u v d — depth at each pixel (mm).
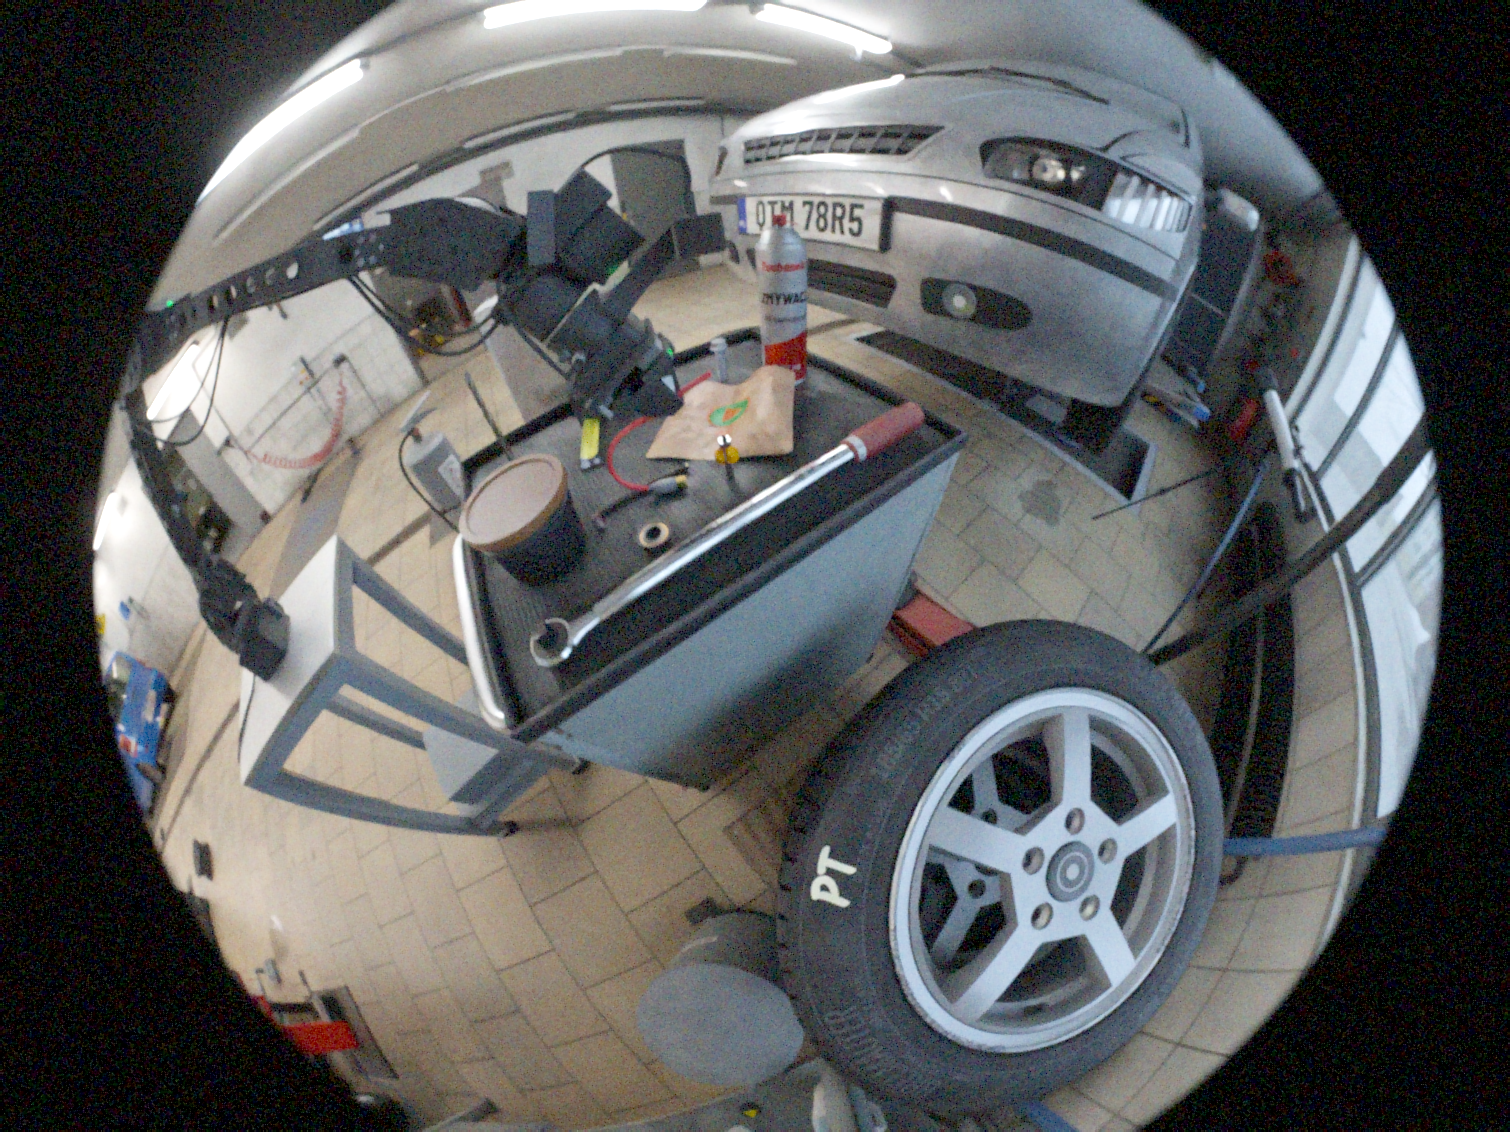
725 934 556
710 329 2844
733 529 317
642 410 278
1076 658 348
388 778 865
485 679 321
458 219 121
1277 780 277
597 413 457
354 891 538
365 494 1999
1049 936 193
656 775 489
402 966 420
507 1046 350
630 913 720
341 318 1914
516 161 2115
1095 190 296
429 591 1383
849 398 474
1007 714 334
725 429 436
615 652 279
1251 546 946
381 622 1286
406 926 535
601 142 2490
